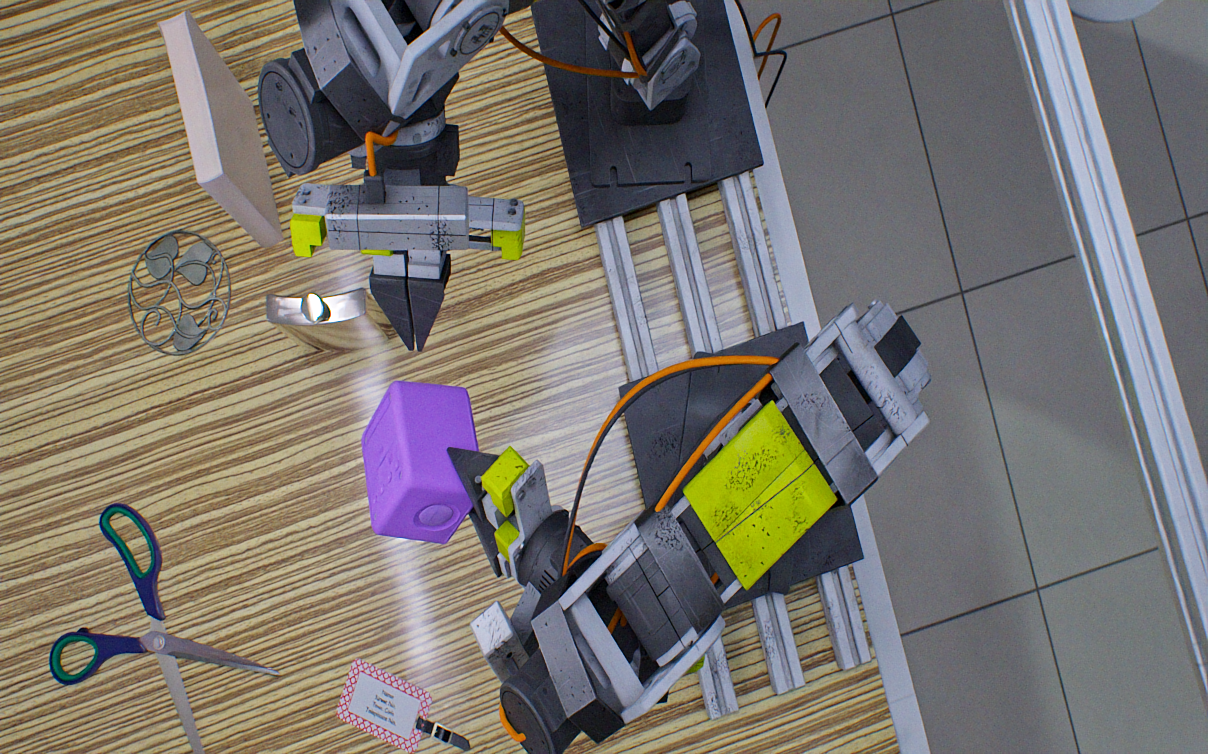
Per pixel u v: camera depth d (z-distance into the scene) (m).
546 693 0.676
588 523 1.075
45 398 1.077
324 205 0.724
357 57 0.632
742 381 1.050
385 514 0.803
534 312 1.099
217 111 0.950
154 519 1.065
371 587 1.062
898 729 1.061
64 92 1.116
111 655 1.037
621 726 0.683
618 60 0.956
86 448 1.072
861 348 0.657
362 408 1.083
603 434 0.704
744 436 0.661
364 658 1.054
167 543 1.063
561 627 0.678
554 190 1.115
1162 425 0.460
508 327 1.097
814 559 1.039
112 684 1.046
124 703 1.044
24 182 1.103
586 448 1.084
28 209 1.100
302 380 1.085
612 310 1.102
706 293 1.075
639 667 0.712
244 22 1.129
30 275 1.092
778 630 1.042
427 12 0.604
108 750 1.038
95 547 1.061
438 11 0.601
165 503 1.068
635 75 0.904
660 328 1.100
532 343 1.095
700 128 1.080
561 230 1.110
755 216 1.086
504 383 1.090
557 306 1.101
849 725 1.057
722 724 1.054
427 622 1.059
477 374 1.090
